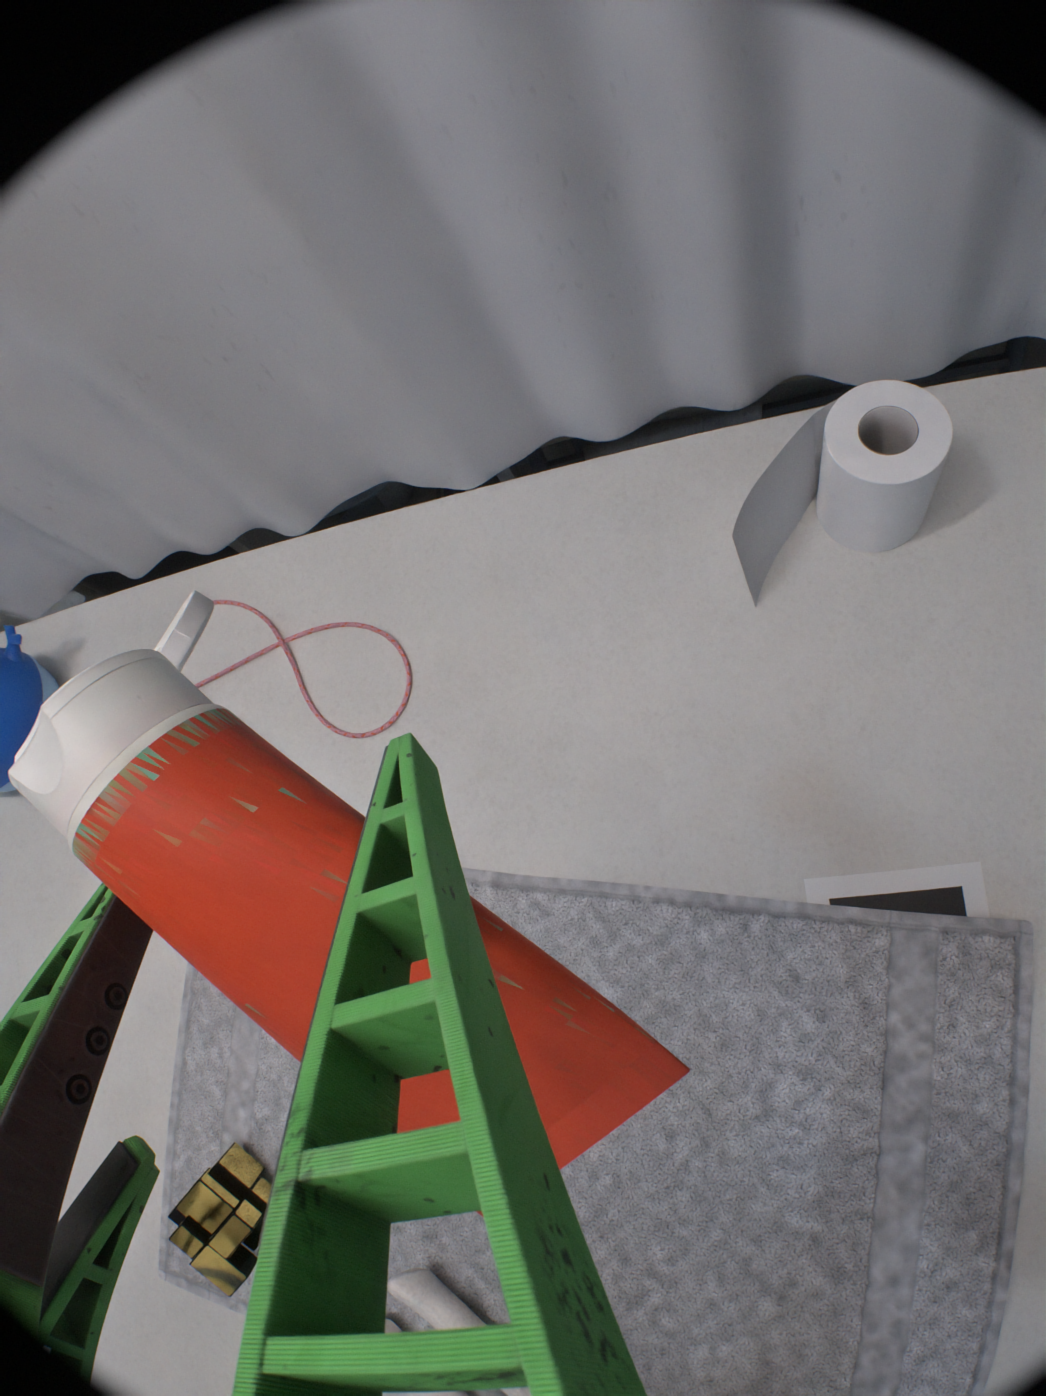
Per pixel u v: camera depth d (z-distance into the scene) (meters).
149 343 0.367
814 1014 0.369
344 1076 0.072
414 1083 0.115
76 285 0.318
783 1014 0.373
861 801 0.390
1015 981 0.344
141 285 0.335
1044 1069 0.333
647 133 0.289
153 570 1.220
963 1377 0.302
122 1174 0.103
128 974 0.113
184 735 0.103
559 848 0.434
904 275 0.355
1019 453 0.406
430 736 0.478
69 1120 0.093
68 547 0.564
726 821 0.409
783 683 0.418
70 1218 0.101
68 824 0.101
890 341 0.404
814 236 0.351
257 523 0.560
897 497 0.359
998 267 0.362
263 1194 0.412
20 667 0.548
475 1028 0.068
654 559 0.460
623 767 0.434
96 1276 0.097
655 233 0.344
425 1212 0.067
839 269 0.365
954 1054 0.345
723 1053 0.378
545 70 0.253
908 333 0.398
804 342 0.431
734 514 0.451
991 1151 0.328
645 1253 0.364
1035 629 0.383
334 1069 0.071
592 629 0.461
